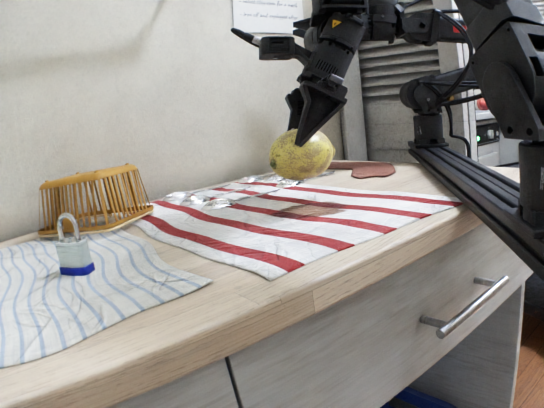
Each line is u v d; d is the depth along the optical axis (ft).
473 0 1.009
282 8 3.169
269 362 1.129
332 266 1.245
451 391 3.144
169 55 2.576
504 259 2.166
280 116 3.293
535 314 5.154
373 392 1.474
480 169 2.031
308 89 1.856
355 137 3.811
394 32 2.797
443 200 1.867
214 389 1.004
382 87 3.804
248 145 3.112
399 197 2.004
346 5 1.976
